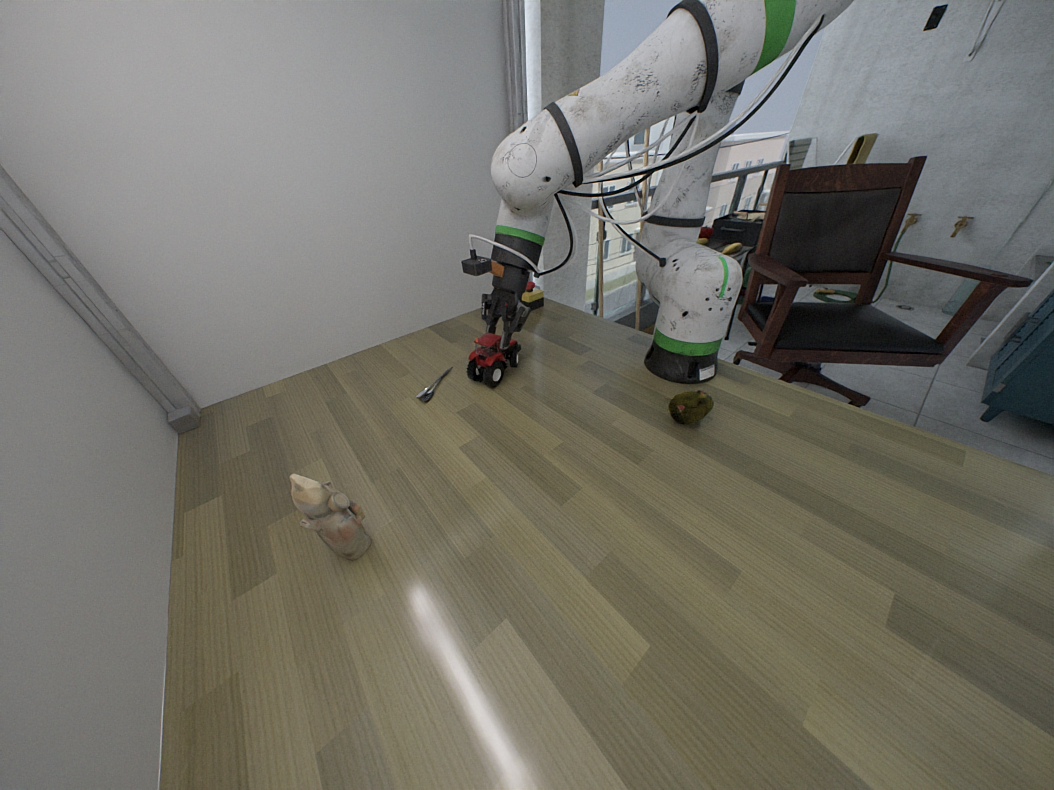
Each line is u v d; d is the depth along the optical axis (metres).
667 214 0.707
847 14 2.242
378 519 0.492
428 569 0.428
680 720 0.303
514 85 0.858
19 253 0.491
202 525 0.503
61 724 0.247
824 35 2.351
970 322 1.275
